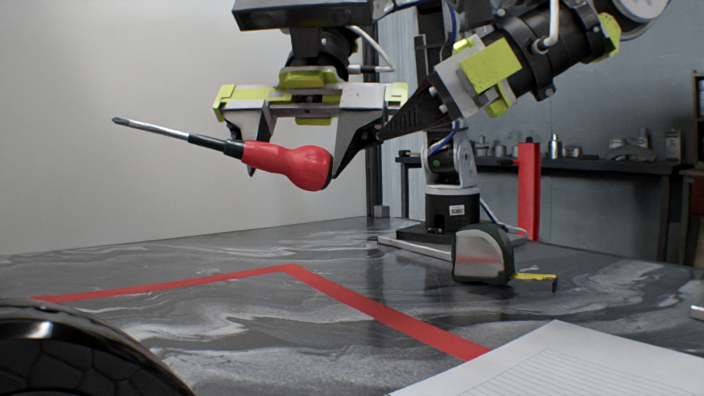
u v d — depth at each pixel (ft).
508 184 10.697
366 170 3.628
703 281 1.445
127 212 2.667
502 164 5.017
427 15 2.235
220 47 2.911
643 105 7.507
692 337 0.999
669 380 0.811
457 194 2.348
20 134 2.199
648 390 0.795
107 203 2.586
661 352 0.956
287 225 3.300
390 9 1.702
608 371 0.927
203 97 2.886
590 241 8.894
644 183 7.692
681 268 1.665
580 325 1.244
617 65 7.872
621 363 0.952
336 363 1.122
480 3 1.059
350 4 1.173
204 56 2.857
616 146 7.692
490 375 1.006
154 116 2.714
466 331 1.294
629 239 8.070
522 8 9.174
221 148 1.167
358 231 2.996
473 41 1.034
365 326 1.373
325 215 3.481
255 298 1.653
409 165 11.197
